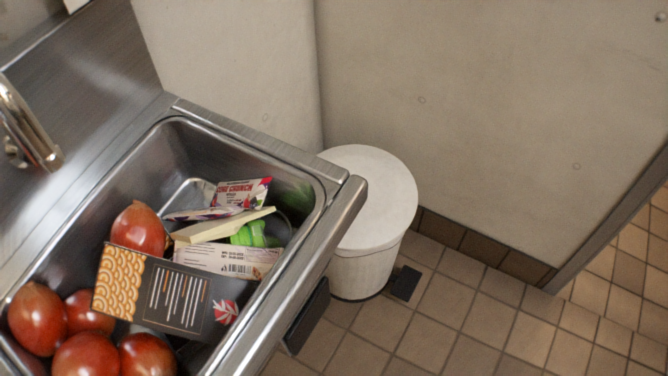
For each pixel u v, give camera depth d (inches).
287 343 23.24
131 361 15.24
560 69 27.35
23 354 13.45
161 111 21.04
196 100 27.53
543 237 42.22
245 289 17.34
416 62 34.79
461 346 45.72
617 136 28.14
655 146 26.33
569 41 25.23
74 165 18.06
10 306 13.72
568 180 34.60
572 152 32.15
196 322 16.35
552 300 48.25
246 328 14.22
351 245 35.78
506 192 40.55
